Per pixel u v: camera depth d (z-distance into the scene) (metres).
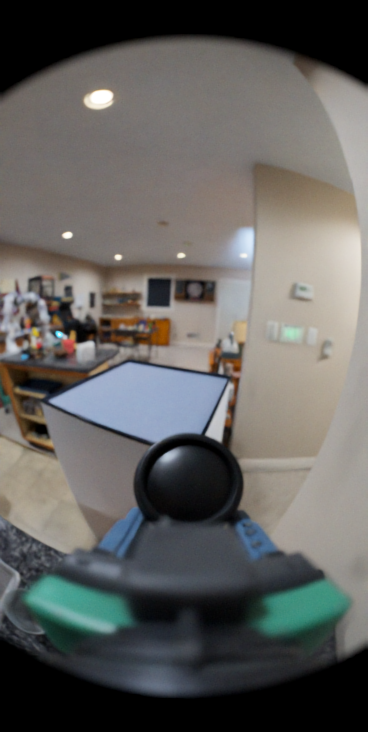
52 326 3.205
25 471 1.264
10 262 2.290
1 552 0.159
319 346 1.300
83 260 4.562
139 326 4.208
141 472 0.101
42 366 1.253
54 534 0.835
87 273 4.902
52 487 1.209
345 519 0.239
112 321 5.933
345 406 0.337
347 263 1.096
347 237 1.031
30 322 2.952
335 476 0.318
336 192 0.917
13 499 0.955
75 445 0.606
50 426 0.636
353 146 0.147
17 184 0.812
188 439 0.119
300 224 1.059
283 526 0.466
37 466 1.366
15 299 1.770
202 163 1.033
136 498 0.097
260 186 0.999
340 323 1.235
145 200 1.696
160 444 0.115
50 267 3.390
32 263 2.836
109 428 0.515
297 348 1.319
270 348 1.336
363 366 0.292
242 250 3.551
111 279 5.966
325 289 1.178
